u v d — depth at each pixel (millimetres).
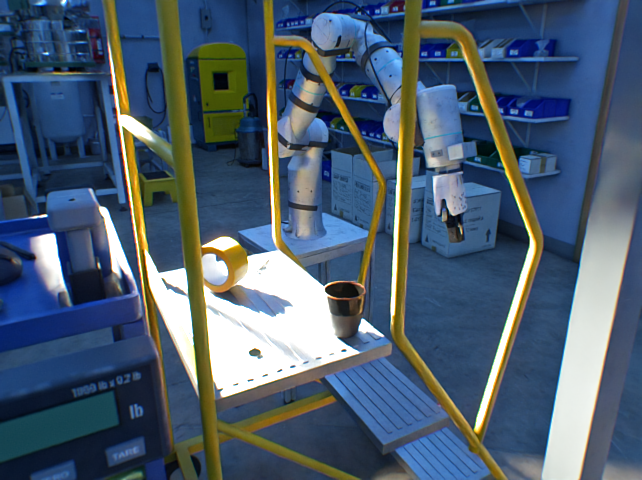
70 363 477
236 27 7275
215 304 1071
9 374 462
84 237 692
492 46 3099
